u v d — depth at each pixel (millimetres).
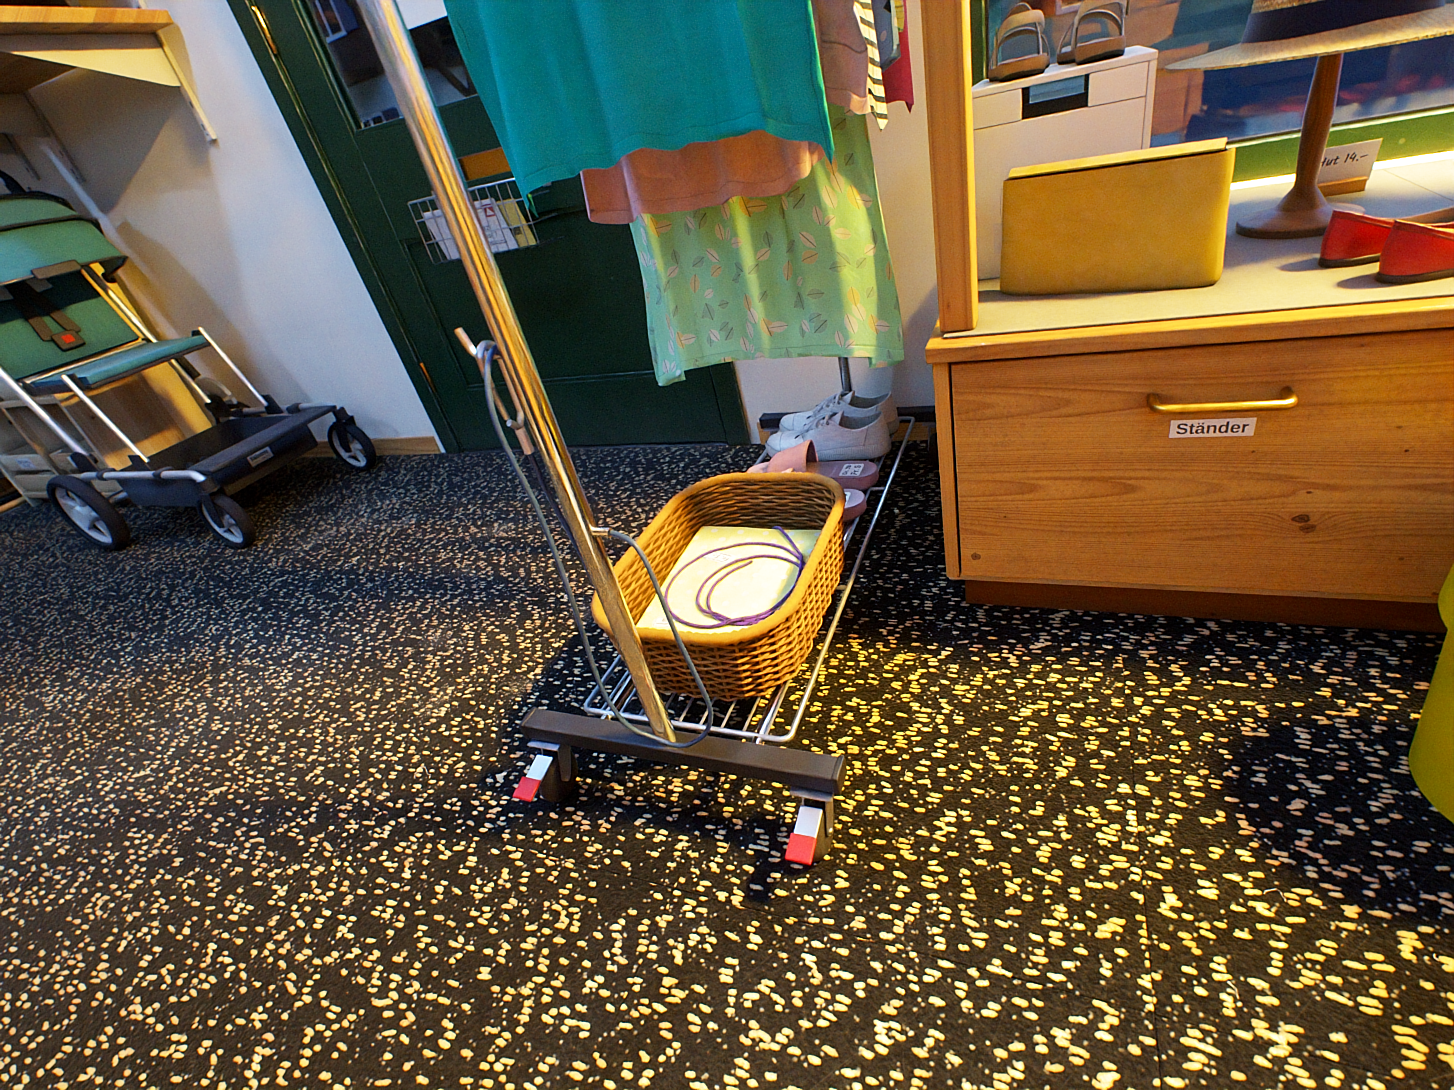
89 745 1274
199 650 1485
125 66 1667
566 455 628
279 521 2022
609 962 745
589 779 965
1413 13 735
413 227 1794
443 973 772
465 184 514
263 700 1283
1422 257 683
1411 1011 576
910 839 794
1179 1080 569
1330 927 638
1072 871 727
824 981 686
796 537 1059
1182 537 877
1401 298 677
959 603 1117
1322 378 728
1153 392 792
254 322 2201
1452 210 788
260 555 1843
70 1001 838
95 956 885
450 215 515
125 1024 798
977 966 670
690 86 724
